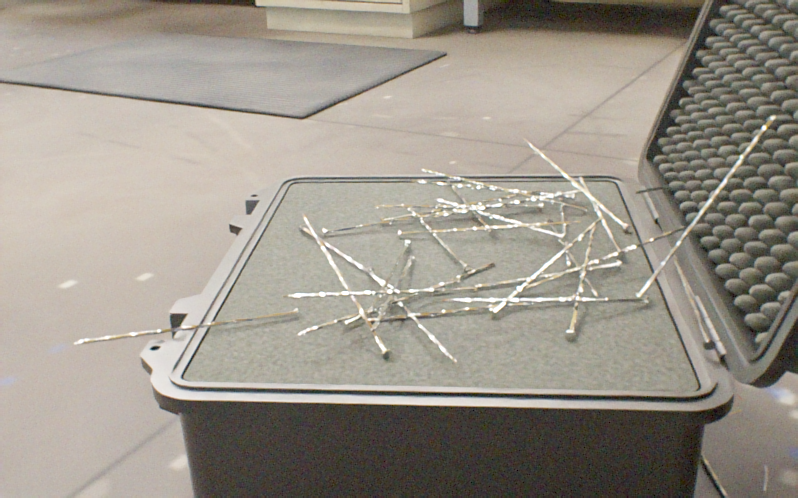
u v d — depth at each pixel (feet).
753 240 1.981
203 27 8.724
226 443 1.877
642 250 2.363
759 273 1.890
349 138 5.072
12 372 2.848
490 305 2.108
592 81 6.072
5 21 9.593
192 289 3.352
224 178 4.517
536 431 1.786
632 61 6.584
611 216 2.506
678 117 2.664
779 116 1.998
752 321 1.808
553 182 2.866
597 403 1.714
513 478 1.840
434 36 7.804
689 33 7.464
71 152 5.042
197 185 4.436
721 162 2.287
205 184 4.445
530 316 2.048
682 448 1.770
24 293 3.379
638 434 1.765
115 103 6.050
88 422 2.574
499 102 5.664
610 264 2.247
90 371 2.835
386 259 2.373
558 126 5.122
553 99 5.678
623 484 1.819
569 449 1.796
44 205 4.260
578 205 2.674
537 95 5.787
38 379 2.803
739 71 2.313
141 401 2.663
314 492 1.908
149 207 4.177
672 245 2.320
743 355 1.740
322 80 6.294
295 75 6.475
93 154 4.989
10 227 4.014
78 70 6.947
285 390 1.795
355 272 2.307
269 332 2.030
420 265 2.330
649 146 2.801
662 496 1.822
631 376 1.801
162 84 6.383
